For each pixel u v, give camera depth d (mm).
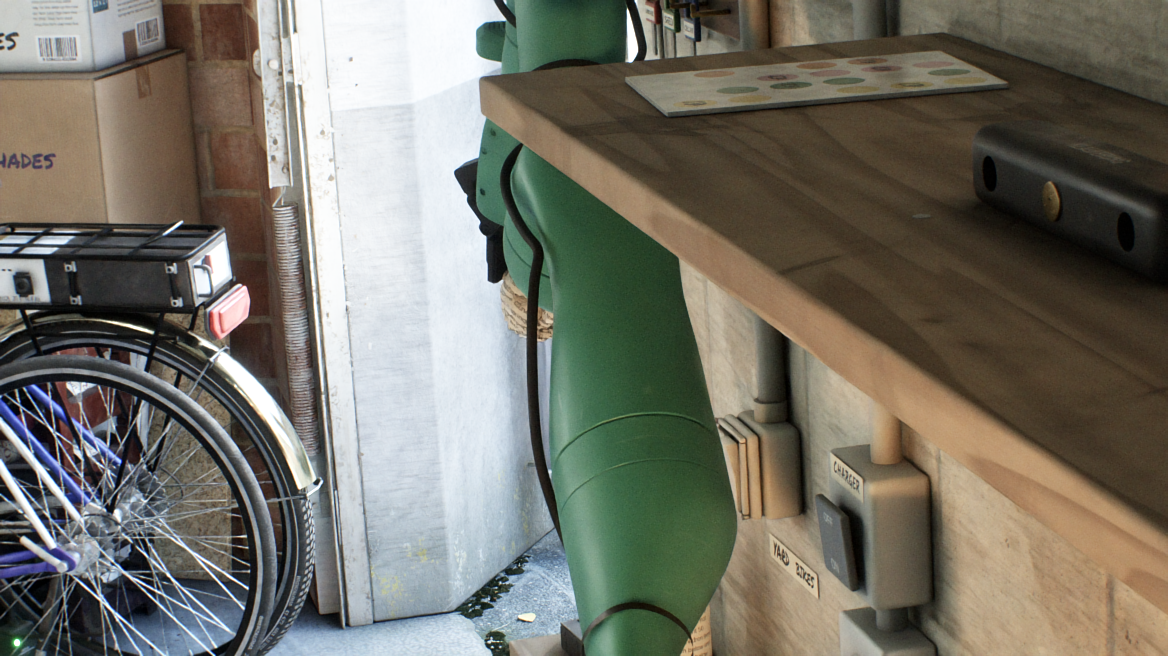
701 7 1998
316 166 4827
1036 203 1015
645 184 1163
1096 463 741
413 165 4872
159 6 5183
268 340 5300
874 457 1693
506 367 5270
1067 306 912
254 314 5297
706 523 1399
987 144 1057
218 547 5317
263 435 4503
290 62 4770
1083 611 1451
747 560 2100
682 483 1402
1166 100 1278
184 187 5211
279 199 4852
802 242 1033
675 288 1504
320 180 4834
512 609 5083
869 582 1676
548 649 2264
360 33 4797
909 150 1201
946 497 1641
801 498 1931
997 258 987
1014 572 1544
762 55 1501
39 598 5156
